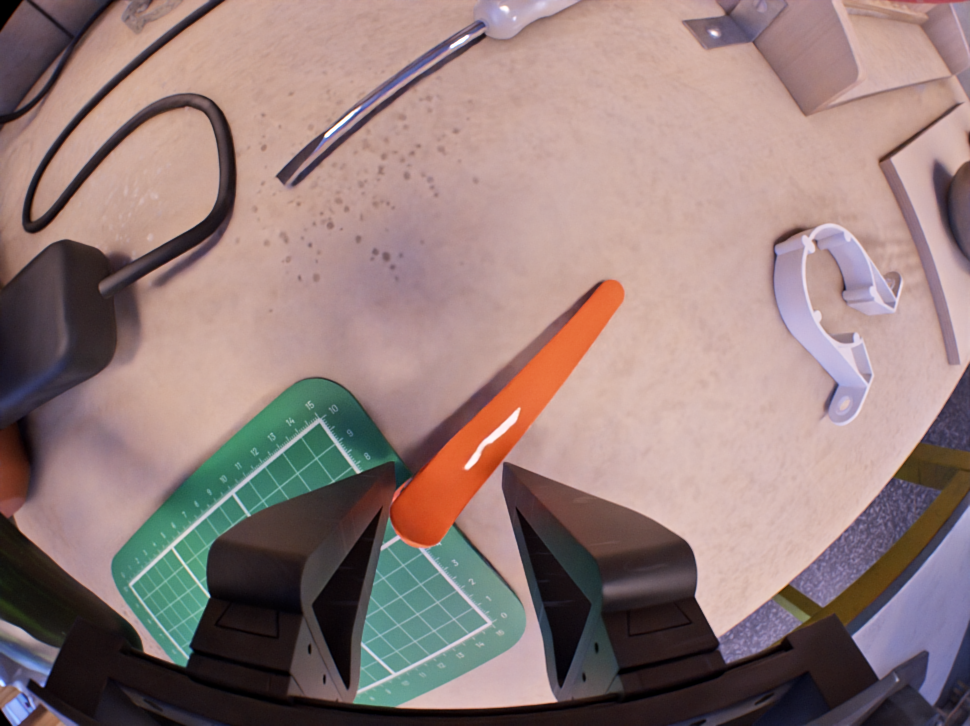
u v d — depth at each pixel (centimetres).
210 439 14.6
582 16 15.2
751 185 15.9
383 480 12.2
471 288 15.2
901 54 15.7
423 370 15.1
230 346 14.6
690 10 15.5
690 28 15.4
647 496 15.8
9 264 13.0
